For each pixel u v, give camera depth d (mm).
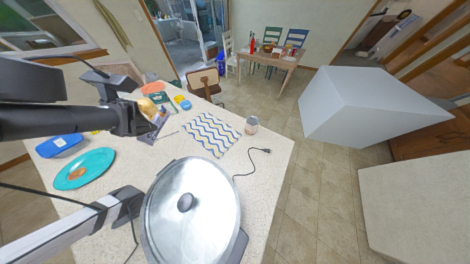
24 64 150
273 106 2122
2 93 147
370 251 964
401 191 922
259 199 437
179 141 613
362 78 1375
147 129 323
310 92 1790
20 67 149
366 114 1103
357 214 1103
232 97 2323
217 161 537
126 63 1483
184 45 4644
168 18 4379
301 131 1731
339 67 1583
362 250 965
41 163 551
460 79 2533
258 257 347
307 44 2759
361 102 1093
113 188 473
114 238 381
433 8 2682
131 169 520
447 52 1964
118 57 1712
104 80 223
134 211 350
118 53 1696
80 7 1345
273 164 525
